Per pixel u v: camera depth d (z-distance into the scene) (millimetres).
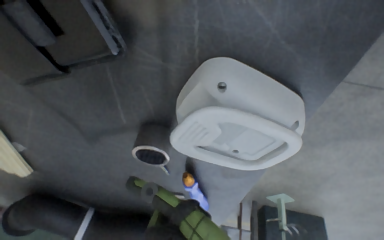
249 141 153
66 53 143
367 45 122
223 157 166
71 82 185
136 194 204
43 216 395
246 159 170
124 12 132
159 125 205
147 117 203
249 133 146
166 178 292
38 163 330
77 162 303
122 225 402
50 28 131
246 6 118
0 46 143
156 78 166
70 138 256
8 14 127
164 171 278
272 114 135
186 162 252
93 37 131
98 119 218
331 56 130
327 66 135
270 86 141
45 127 247
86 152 276
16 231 444
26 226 403
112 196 384
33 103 217
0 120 253
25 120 244
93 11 120
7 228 439
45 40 132
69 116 223
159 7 126
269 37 128
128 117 207
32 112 229
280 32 125
